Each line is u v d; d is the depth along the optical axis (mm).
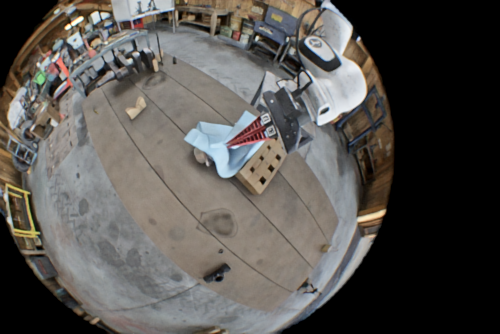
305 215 309
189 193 350
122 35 865
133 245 893
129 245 888
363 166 945
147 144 403
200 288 726
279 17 1147
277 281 210
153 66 518
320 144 1329
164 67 564
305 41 106
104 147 396
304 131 516
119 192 342
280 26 1336
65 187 1034
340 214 869
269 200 340
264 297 180
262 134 248
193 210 333
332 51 65
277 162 340
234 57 1985
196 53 1984
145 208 330
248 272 248
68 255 648
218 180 365
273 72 1895
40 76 824
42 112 963
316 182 354
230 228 312
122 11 1277
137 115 446
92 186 1080
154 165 378
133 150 394
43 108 1011
